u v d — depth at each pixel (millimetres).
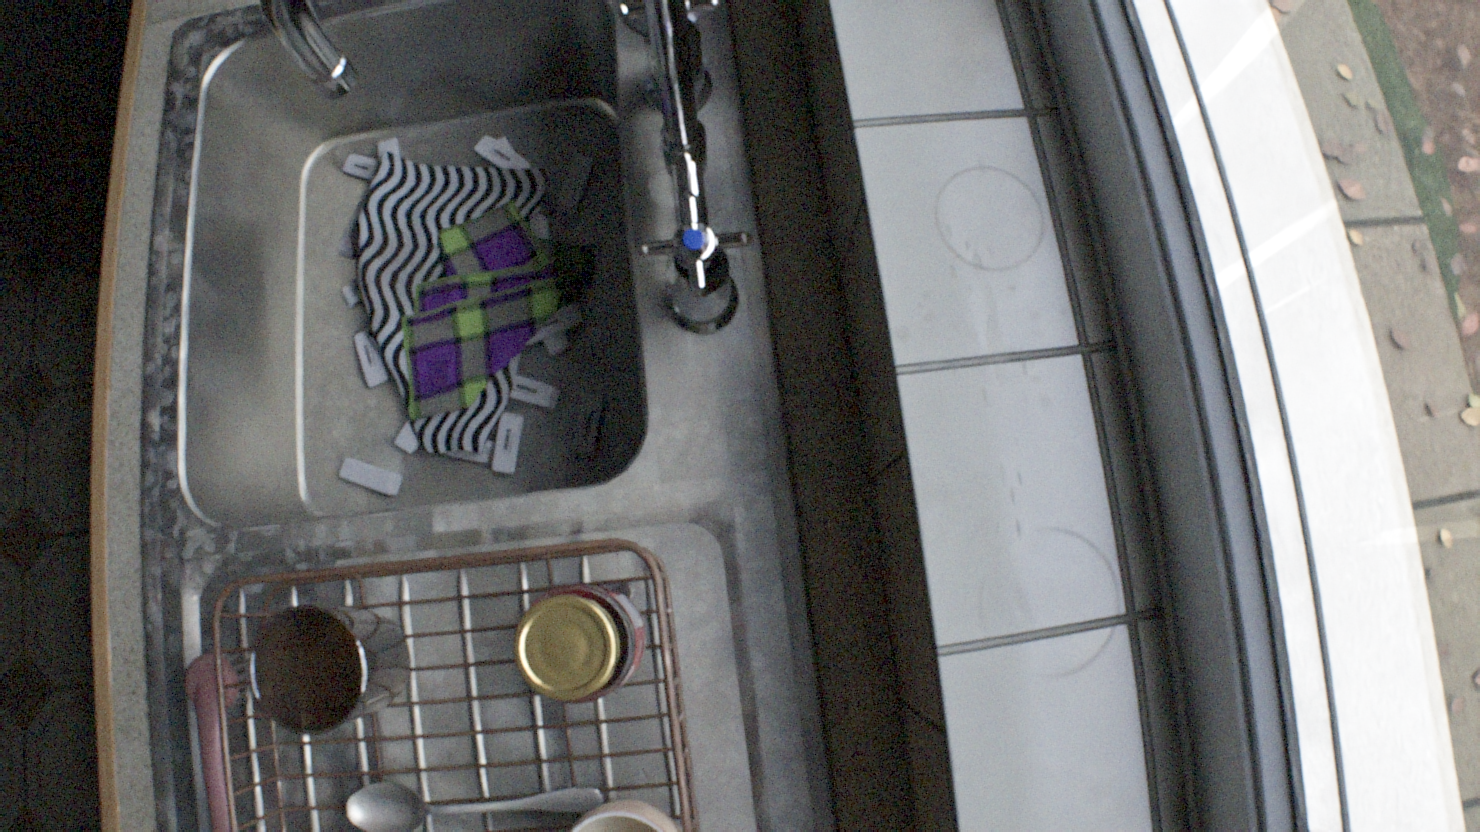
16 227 1135
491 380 776
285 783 570
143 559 591
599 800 556
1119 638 449
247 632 590
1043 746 438
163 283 633
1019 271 488
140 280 636
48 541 1477
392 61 749
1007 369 477
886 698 588
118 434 612
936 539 458
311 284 814
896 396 481
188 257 640
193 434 625
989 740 439
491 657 592
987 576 455
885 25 517
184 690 574
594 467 786
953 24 519
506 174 819
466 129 848
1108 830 430
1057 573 456
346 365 799
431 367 774
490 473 783
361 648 590
